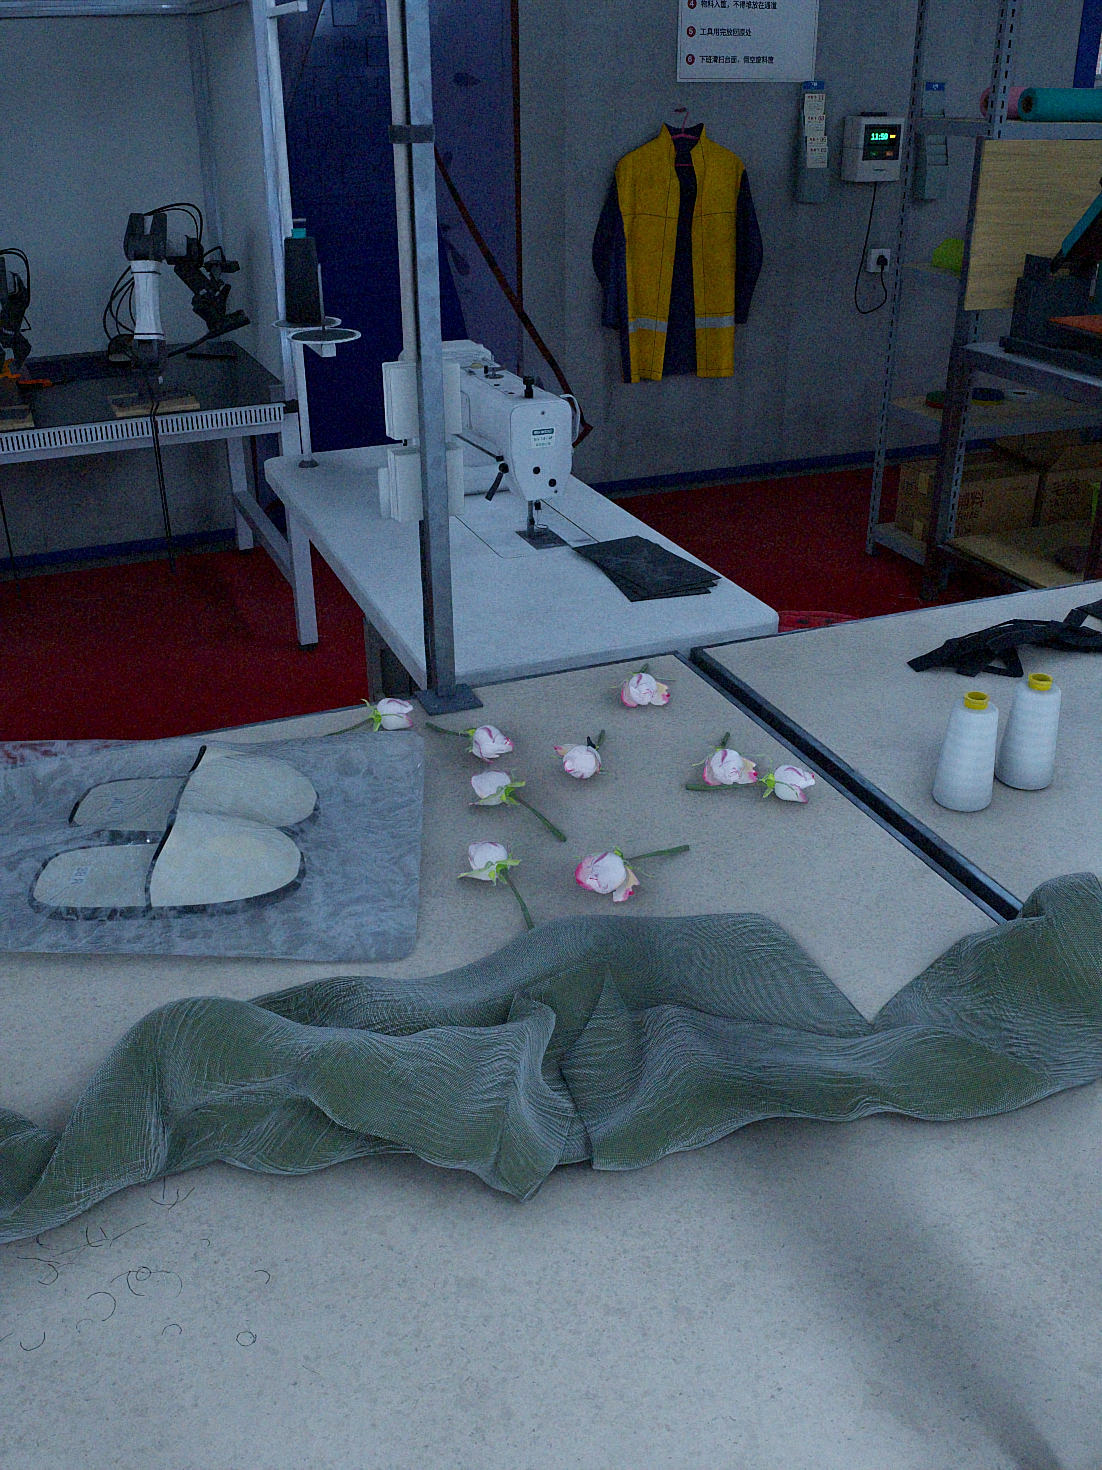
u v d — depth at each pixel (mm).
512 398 2149
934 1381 791
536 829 1378
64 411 3333
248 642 3794
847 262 5050
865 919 1229
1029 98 3641
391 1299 850
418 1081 929
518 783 1405
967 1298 845
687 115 4498
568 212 4560
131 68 3760
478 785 1416
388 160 4277
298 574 3627
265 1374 799
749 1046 1040
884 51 4730
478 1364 806
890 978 1149
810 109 4708
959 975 1138
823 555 4433
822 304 5088
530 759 1516
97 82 3740
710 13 4434
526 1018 1043
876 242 5059
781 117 4696
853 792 1479
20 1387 788
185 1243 891
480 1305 846
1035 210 3588
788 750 1532
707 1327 829
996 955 1126
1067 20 4947
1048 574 3696
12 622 3950
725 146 4666
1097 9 4970
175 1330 828
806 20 4568
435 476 1525
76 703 3439
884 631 1850
